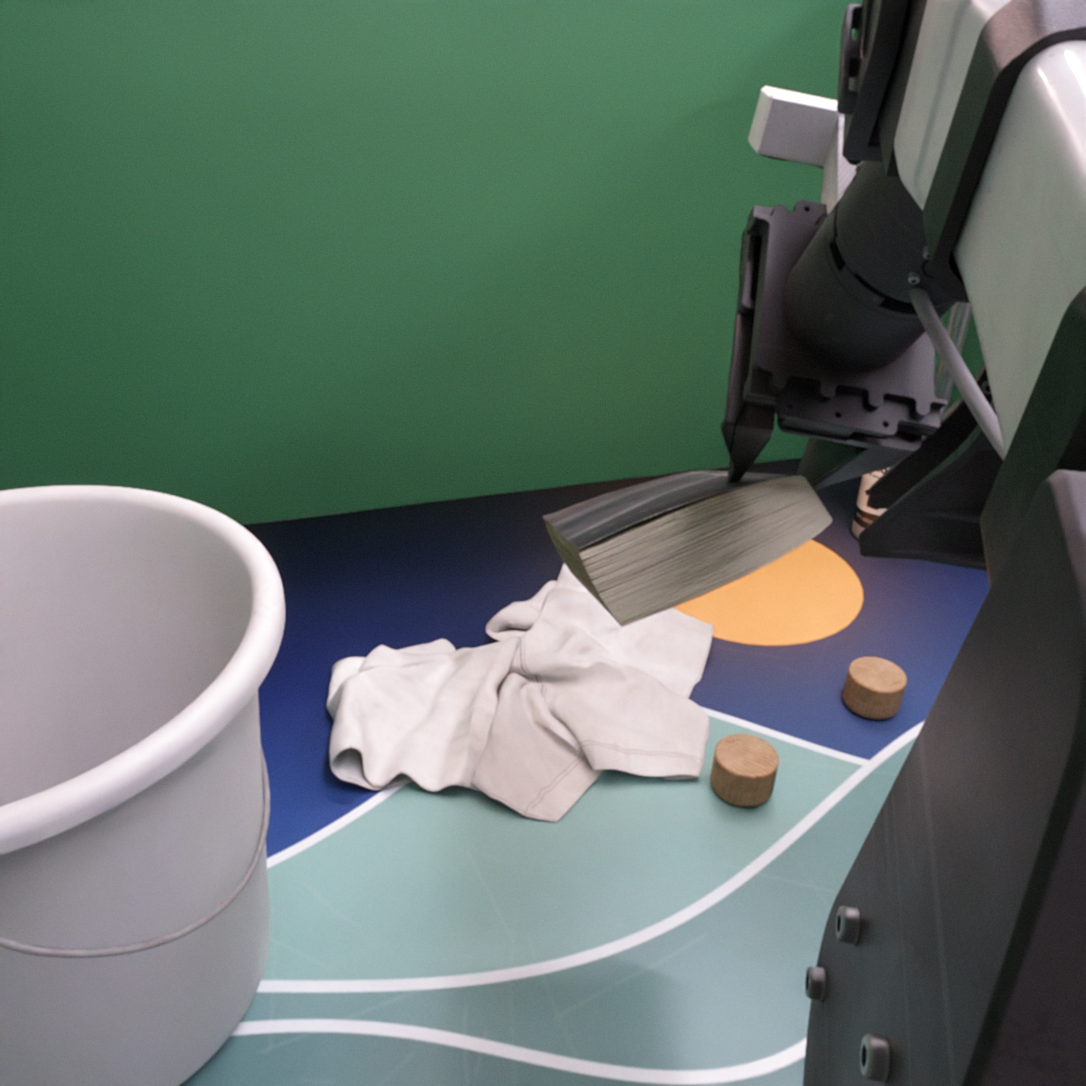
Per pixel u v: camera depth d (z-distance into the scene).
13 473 0.991
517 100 0.954
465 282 1.033
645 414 1.182
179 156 0.890
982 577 1.040
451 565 1.035
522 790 0.737
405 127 0.936
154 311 0.953
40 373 0.950
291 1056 0.560
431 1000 0.595
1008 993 0.079
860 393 0.386
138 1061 0.495
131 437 1.010
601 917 0.652
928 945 0.099
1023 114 0.165
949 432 0.473
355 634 0.924
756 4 0.974
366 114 0.920
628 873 0.685
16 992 0.424
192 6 0.833
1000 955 0.080
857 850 0.707
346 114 0.915
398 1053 0.564
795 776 0.772
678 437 1.213
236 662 0.440
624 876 0.682
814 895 0.671
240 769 0.487
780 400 0.383
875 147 0.272
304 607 0.960
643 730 0.800
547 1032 0.578
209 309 0.968
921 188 0.220
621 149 1.009
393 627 0.935
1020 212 0.162
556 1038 0.575
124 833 0.413
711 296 1.127
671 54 0.975
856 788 0.762
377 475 1.117
